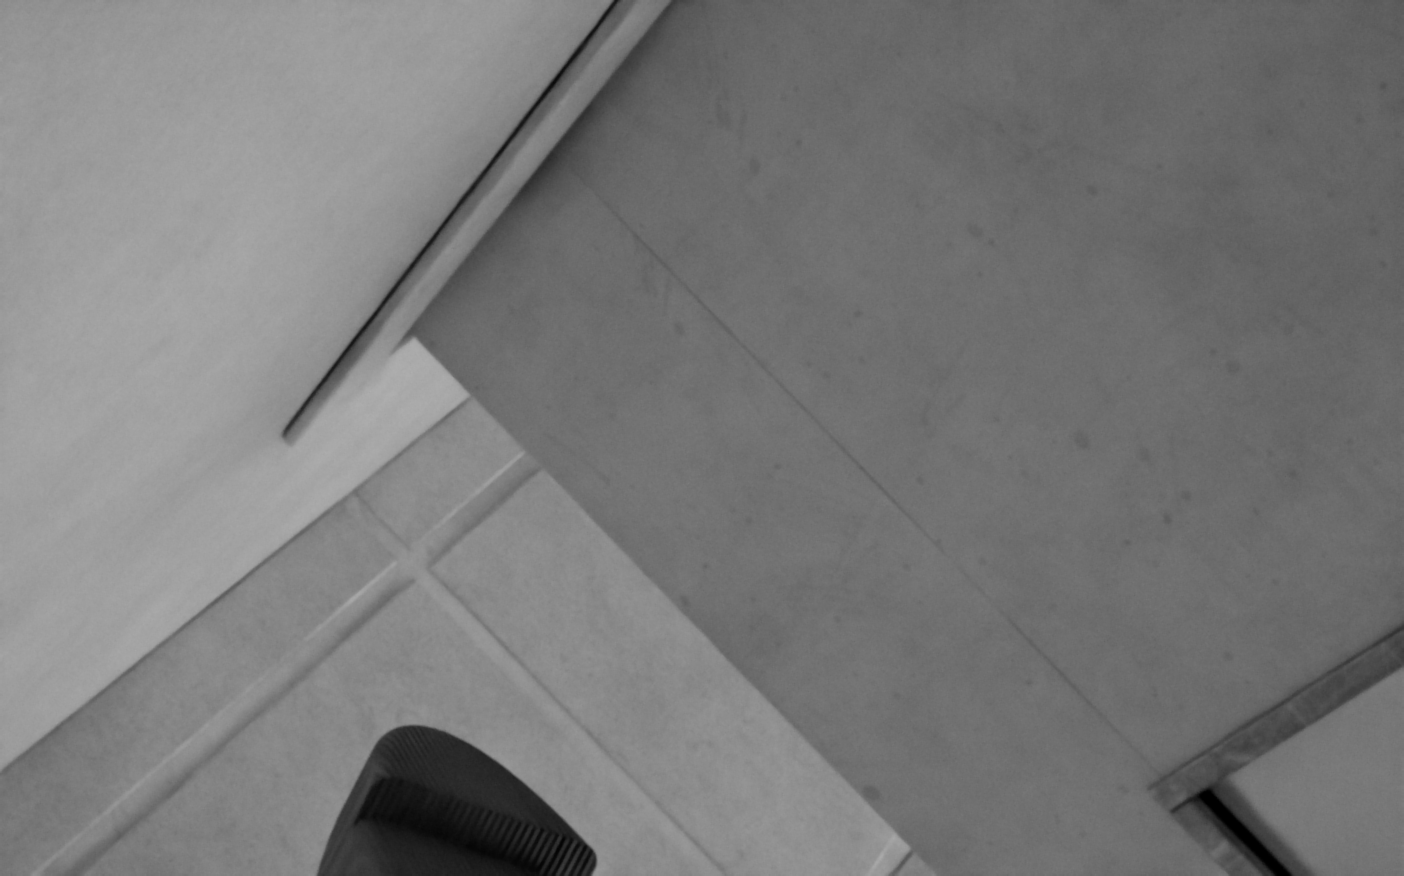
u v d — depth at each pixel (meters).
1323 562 1.322
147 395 1.137
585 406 1.547
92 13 0.659
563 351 1.533
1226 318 1.277
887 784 1.578
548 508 2.385
